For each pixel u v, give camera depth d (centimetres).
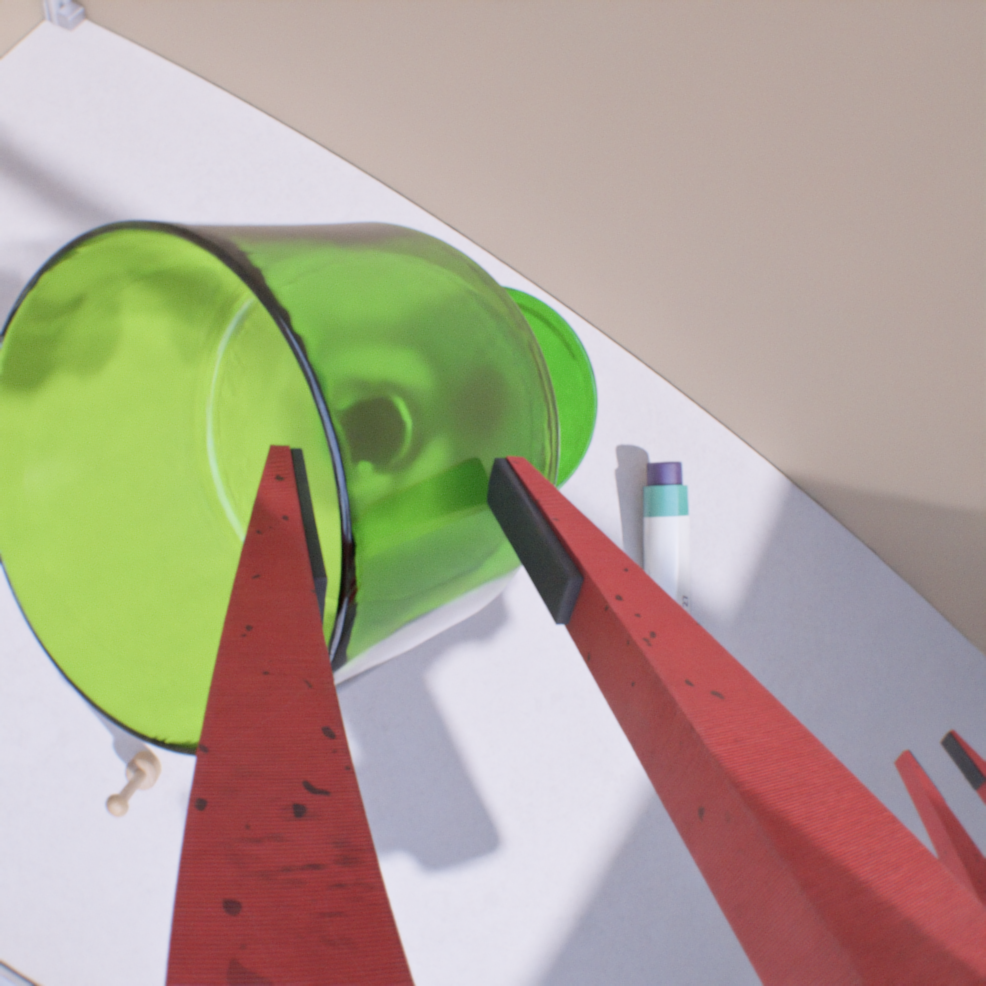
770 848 5.8
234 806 5.2
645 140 35.8
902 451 46.2
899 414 43.3
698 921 49.6
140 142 45.6
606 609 8.9
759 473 57.0
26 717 38.0
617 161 38.3
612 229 43.7
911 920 5.0
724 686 7.8
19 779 37.1
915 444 44.7
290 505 9.3
